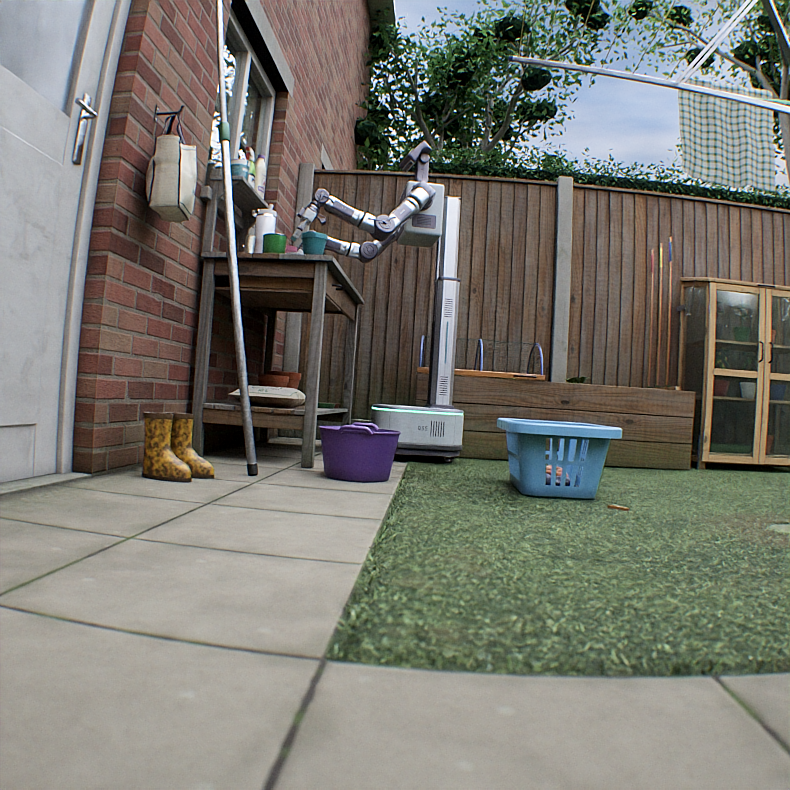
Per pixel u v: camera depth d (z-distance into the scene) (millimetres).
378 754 504
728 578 1124
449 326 3290
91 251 1888
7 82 1392
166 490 1777
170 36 2101
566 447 2136
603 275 4231
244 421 2246
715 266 4179
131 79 1892
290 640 756
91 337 1882
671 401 3513
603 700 619
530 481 2167
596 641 800
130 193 1983
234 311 2255
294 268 2634
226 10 2606
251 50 3272
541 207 4262
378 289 4326
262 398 2743
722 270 4170
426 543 1365
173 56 2154
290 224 4242
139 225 2076
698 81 2287
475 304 4284
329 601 923
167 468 1952
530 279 4262
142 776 429
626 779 464
